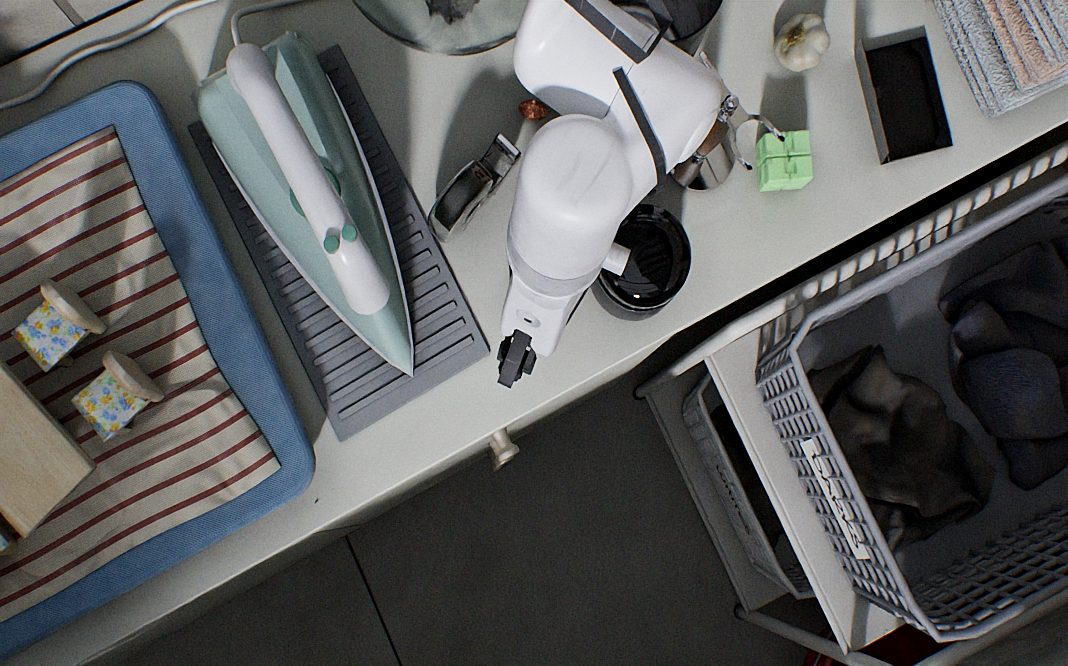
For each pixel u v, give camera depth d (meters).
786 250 1.191
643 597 1.989
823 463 1.265
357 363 1.158
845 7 1.220
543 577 1.986
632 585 1.990
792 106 1.207
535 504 1.999
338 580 1.975
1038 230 1.456
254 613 1.965
